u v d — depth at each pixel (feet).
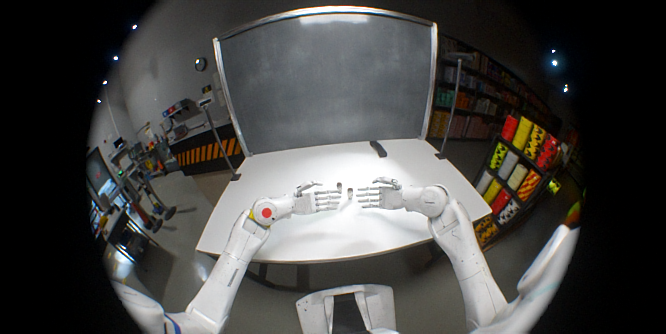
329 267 3.536
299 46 1.996
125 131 4.472
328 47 2.064
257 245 1.094
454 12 3.847
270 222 1.204
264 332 1.966
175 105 5.833
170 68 4.549
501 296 0.334
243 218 1.099
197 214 4.982
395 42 2.003
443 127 8.105
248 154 3.158
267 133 3.002
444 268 2.958
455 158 7.163
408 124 3.148
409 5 4.324
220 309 0.546
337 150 3.096
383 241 1.471
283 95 2.550
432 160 2.605
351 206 1.909
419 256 3.447
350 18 1.708
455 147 8.212
